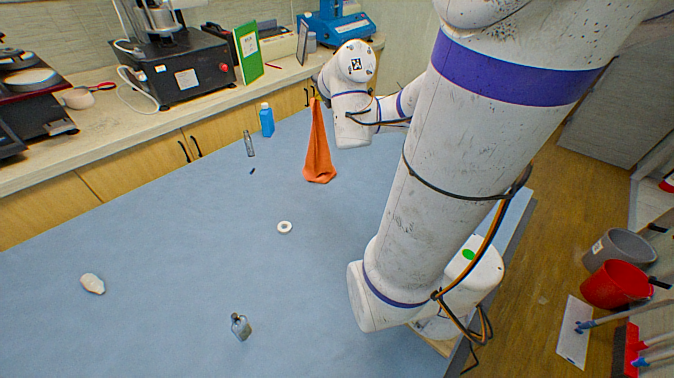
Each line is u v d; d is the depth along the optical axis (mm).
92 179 1052
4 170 886
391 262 430
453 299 574
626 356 1230
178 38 1260
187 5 1240
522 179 313
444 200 289
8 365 669
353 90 662
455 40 202
